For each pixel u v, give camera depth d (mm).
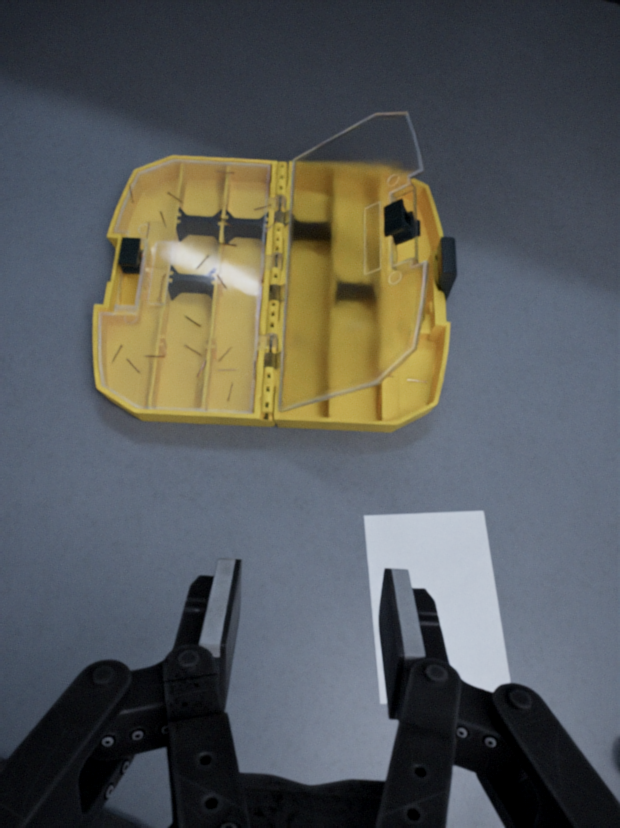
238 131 751
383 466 603
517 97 786
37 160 725
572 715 529
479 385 638
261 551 570
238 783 125
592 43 826
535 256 699
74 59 785
